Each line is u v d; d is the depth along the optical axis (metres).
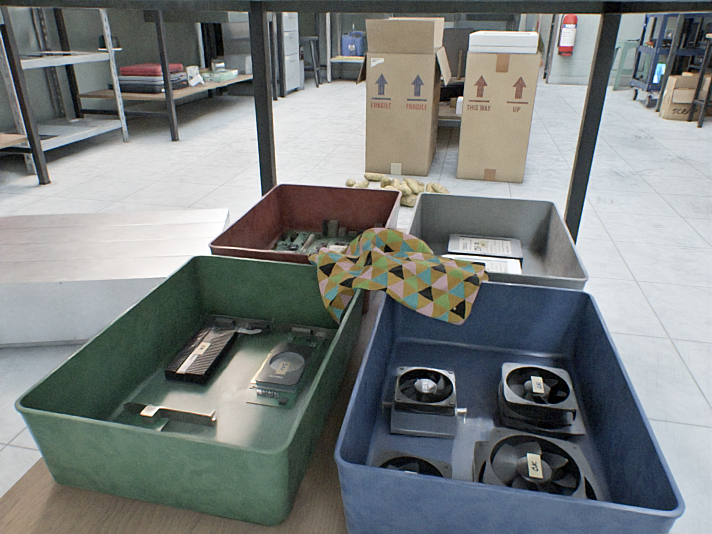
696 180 2.395
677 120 3.806
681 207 2.050
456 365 0.763
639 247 1.689
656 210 2.016
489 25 8.195
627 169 2.561
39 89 2.903
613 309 1.328
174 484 0.521
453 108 3.135
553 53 5.694
